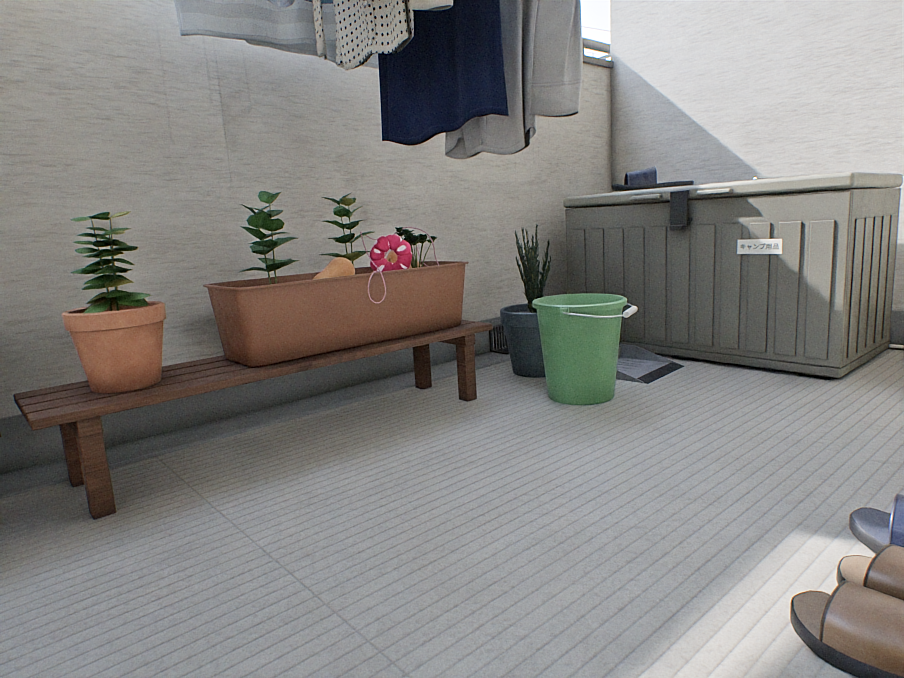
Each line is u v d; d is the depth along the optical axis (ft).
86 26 4.445
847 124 6.568
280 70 5.439
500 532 3.161
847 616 2.101
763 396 5.167
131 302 3.811
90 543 3.293
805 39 6.735
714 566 2.753
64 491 4.015
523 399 5.468
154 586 2.849
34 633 2.553
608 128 8.706
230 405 5.433
